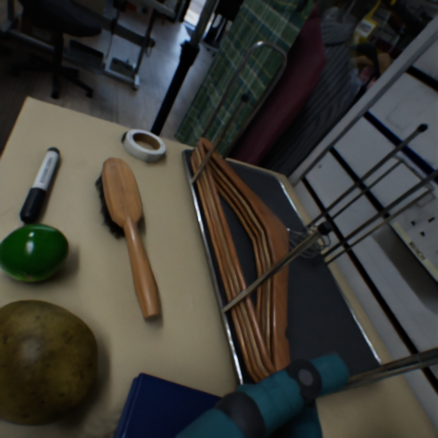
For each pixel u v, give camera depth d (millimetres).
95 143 457
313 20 662
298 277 460
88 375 198
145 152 476
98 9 2951
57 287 279
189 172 505
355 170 580
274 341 300
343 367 134
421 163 488
